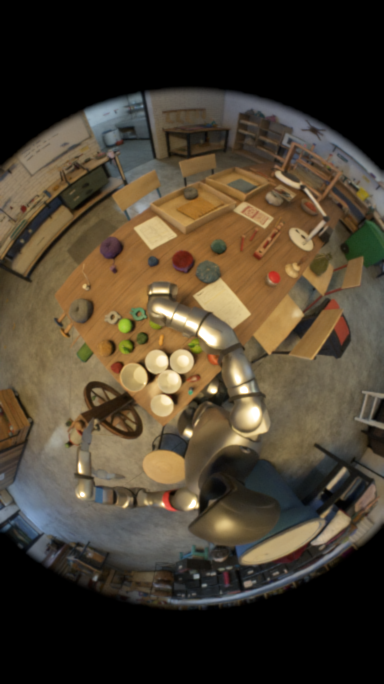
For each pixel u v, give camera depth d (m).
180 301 0.725
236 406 0.333
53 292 1.514
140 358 0.713
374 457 1.027
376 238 0.762
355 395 1.391
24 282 1.544
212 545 1.085
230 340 0.362
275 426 1.399
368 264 1.157
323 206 0.774
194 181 1.595
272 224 0.750
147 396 0.703
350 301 1.464
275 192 0.762
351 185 0.664
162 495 0.349
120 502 0.298
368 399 1.378
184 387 0.703
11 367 1.470
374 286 1.477
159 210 0.704
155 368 0.651
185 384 0.704
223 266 0.733
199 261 0.736
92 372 1.452
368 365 1.409
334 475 0.815
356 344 1.430
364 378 1.400
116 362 0.688
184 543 1.283
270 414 1.408
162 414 0.599
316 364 1.428
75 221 1.585
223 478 0.218
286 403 1.411
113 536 1.285
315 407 1.400
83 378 1.450
